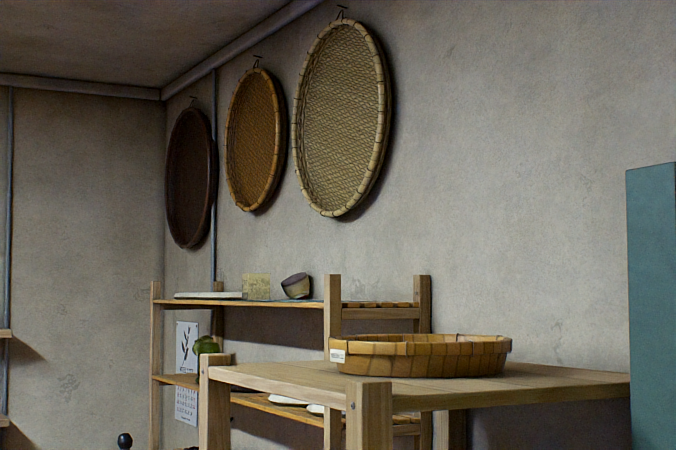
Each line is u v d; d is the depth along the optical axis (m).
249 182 3.006
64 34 3.066
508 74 1.830
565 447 1.651
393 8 2.238
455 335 1.683
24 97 3.642
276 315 2.807
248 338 3.002
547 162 1.718
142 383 3.783
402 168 2.178
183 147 3.636
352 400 1.176
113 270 3.758
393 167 2.215
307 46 2.668
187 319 3.563
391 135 2.228
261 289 2.503
